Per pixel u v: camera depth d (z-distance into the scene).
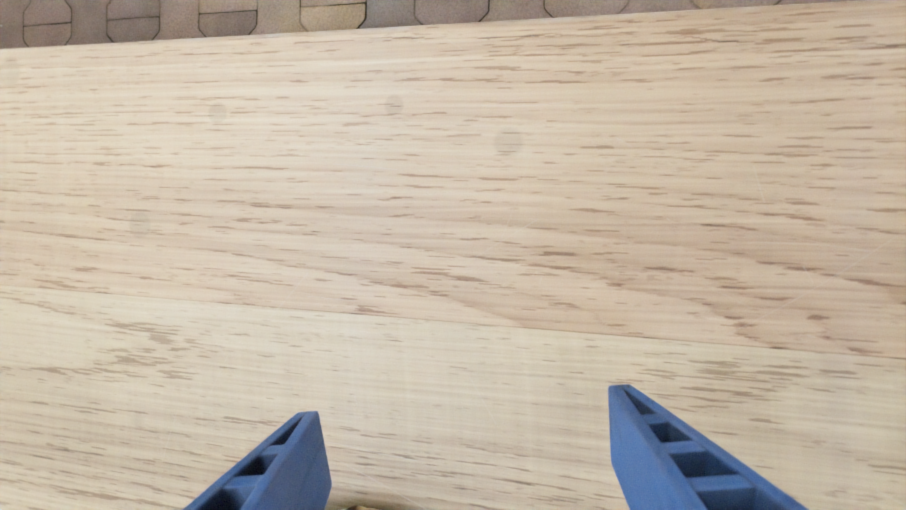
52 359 0.225
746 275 0.160
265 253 0.199
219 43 0.202
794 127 0.156
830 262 0.155
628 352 0.169
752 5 0.962
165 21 1.264
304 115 0.194
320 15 1.167
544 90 0.173
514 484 0.179
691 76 0.163
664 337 0.166
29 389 0.229
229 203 0.203
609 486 0.171
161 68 0.209
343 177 0.191
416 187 0.185
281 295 0.198
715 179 0.162
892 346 0.151
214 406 0.206
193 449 0.209
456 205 0.181
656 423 0.080
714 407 0.163
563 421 0.174
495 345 0.179
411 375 0.187
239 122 0.201
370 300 0.190
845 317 0.154
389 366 0.188
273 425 0.200
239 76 0.201
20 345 0.229
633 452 0.080
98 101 0.216
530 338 0.176
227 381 0.205
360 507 0.186
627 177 0.168
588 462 0.173
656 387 0.167
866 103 0.152
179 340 0.210
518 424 0.178
